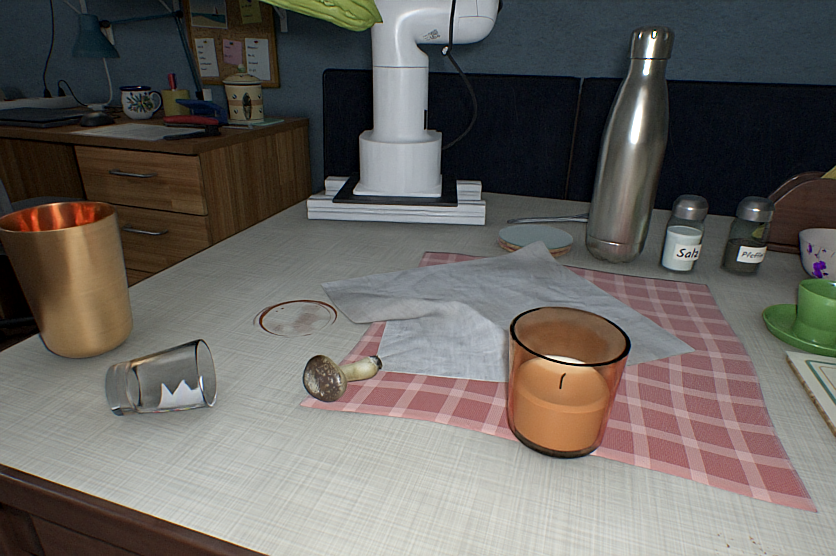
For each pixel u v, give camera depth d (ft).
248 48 5.881
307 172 6.126
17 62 7.066
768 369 1.399
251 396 1.255
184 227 4.694
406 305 1.565
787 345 1.515
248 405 1.224
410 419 1.187
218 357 1.407
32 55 6.938
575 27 4.801
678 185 4.611
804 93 4.163
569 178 4.957
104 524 0.959
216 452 1.082
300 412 1.203
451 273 1.939
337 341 1.493
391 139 2.446
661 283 1.895
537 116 4.823
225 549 0.878
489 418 1.191
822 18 4.220
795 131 4.231
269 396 1.256
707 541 0.905
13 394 1.247
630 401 1.259
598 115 4.662
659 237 2.367
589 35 4.790
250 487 0.998
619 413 1.217
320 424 1.167
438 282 1.862
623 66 4.798
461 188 2.813
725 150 4.422
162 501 0.964
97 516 0.956
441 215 2.482
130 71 6.540
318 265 2.002
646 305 1.733
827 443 1.138
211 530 0.909
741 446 1.121
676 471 1.050
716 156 4.456
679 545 0.897
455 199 2.453
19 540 1.260
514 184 5.063
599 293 1.802
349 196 2.470
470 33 2.309
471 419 1.186
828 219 2.115
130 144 4.494
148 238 4.888
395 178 2.456
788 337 1.505
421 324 1.580
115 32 6.393
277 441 1.115
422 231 2.389
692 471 1.051
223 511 0.946
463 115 5.022
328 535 0.904
